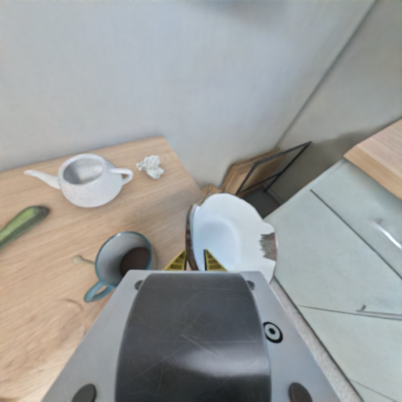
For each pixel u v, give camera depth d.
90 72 0.305
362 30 0.582
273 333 0.052
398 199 0.335
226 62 0.440
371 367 0.532
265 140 0.994
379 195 0.364
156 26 0.301
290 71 0.604
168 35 0.323
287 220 0.657
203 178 0.962
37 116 0.314
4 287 0.231
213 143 0.726
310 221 0.562
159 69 0.367
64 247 0.281
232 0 0.327
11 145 0.327
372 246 0.414
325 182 0.467
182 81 0.420
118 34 0.282
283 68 0.572
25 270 0.250
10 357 0.189
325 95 0.784
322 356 0.786
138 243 0.275
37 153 0.369
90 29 0.258
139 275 0.083
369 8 0.537
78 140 0.399
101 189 0.297
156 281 0.055
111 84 0.341
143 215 0.343
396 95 0.574
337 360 0.680
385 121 0.631
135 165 0.425
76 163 0.328
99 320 0.057
